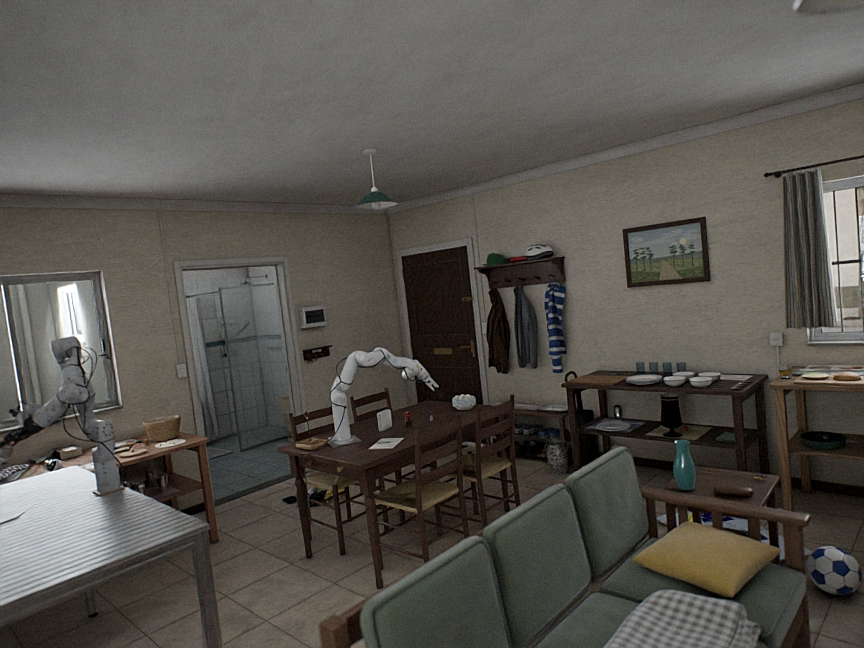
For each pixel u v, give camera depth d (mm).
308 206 5710
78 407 2651
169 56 2099
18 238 4005
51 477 3117
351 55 2265
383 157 4053
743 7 2219
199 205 4926
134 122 2764
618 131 4046
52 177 3613
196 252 4910
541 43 2352
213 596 2193
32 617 3390
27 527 2365
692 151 4229
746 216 4040
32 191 3922
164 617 3228
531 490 4527
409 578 1679
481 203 5595
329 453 3440
